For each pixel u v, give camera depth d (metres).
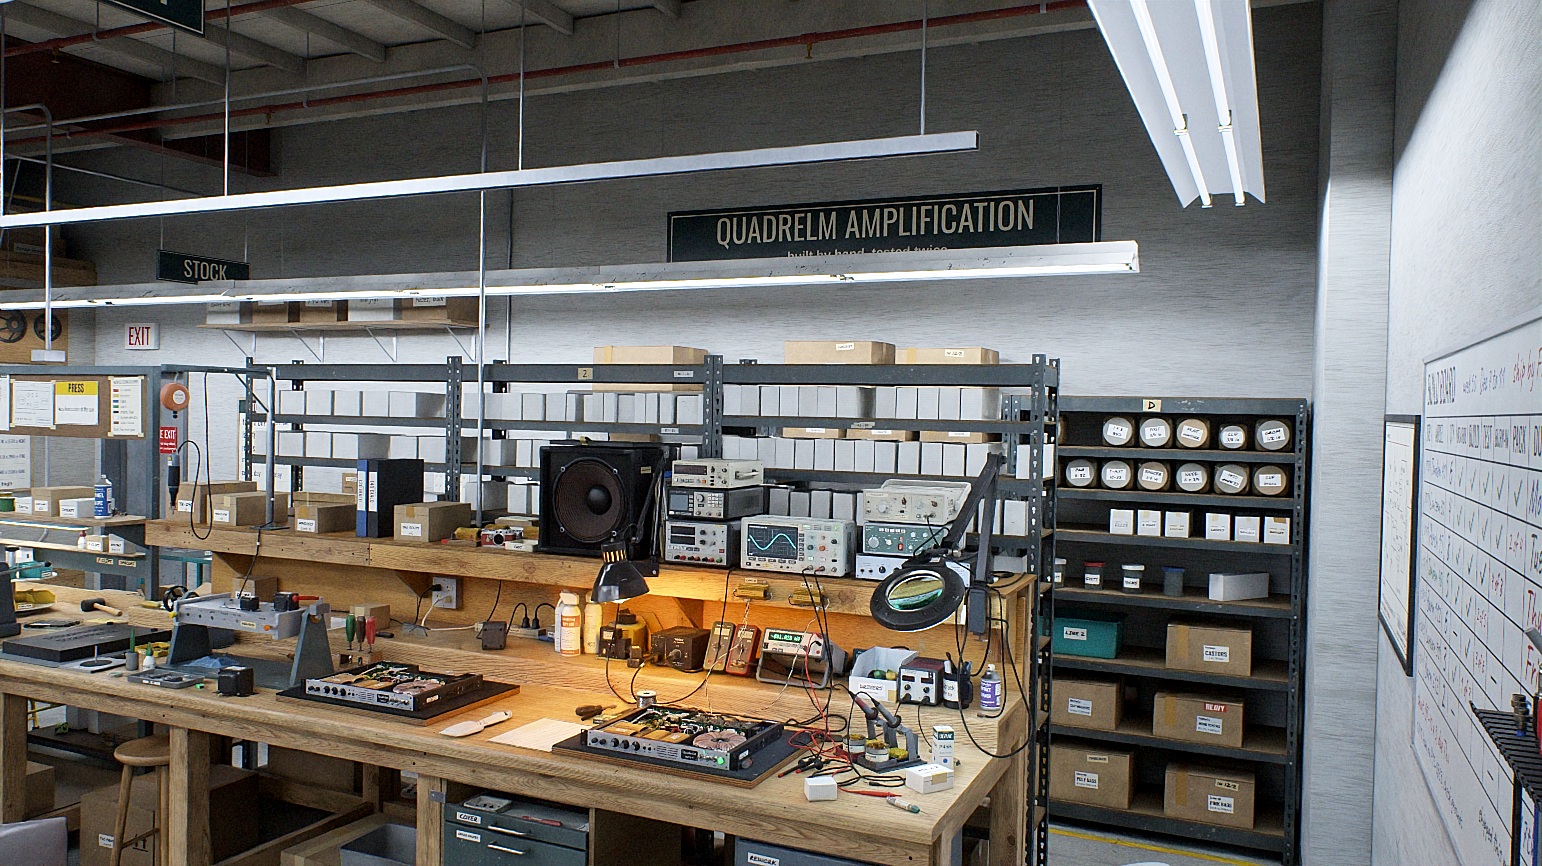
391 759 3.320
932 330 5.764
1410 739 2.756
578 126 6.650
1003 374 3.733
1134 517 4.996
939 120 5.735
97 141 7.082
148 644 3.902
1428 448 2.501
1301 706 5.068
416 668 3.785
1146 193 5.320
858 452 3.958
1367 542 3.679
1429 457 2.481
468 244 7.000
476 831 3.226
